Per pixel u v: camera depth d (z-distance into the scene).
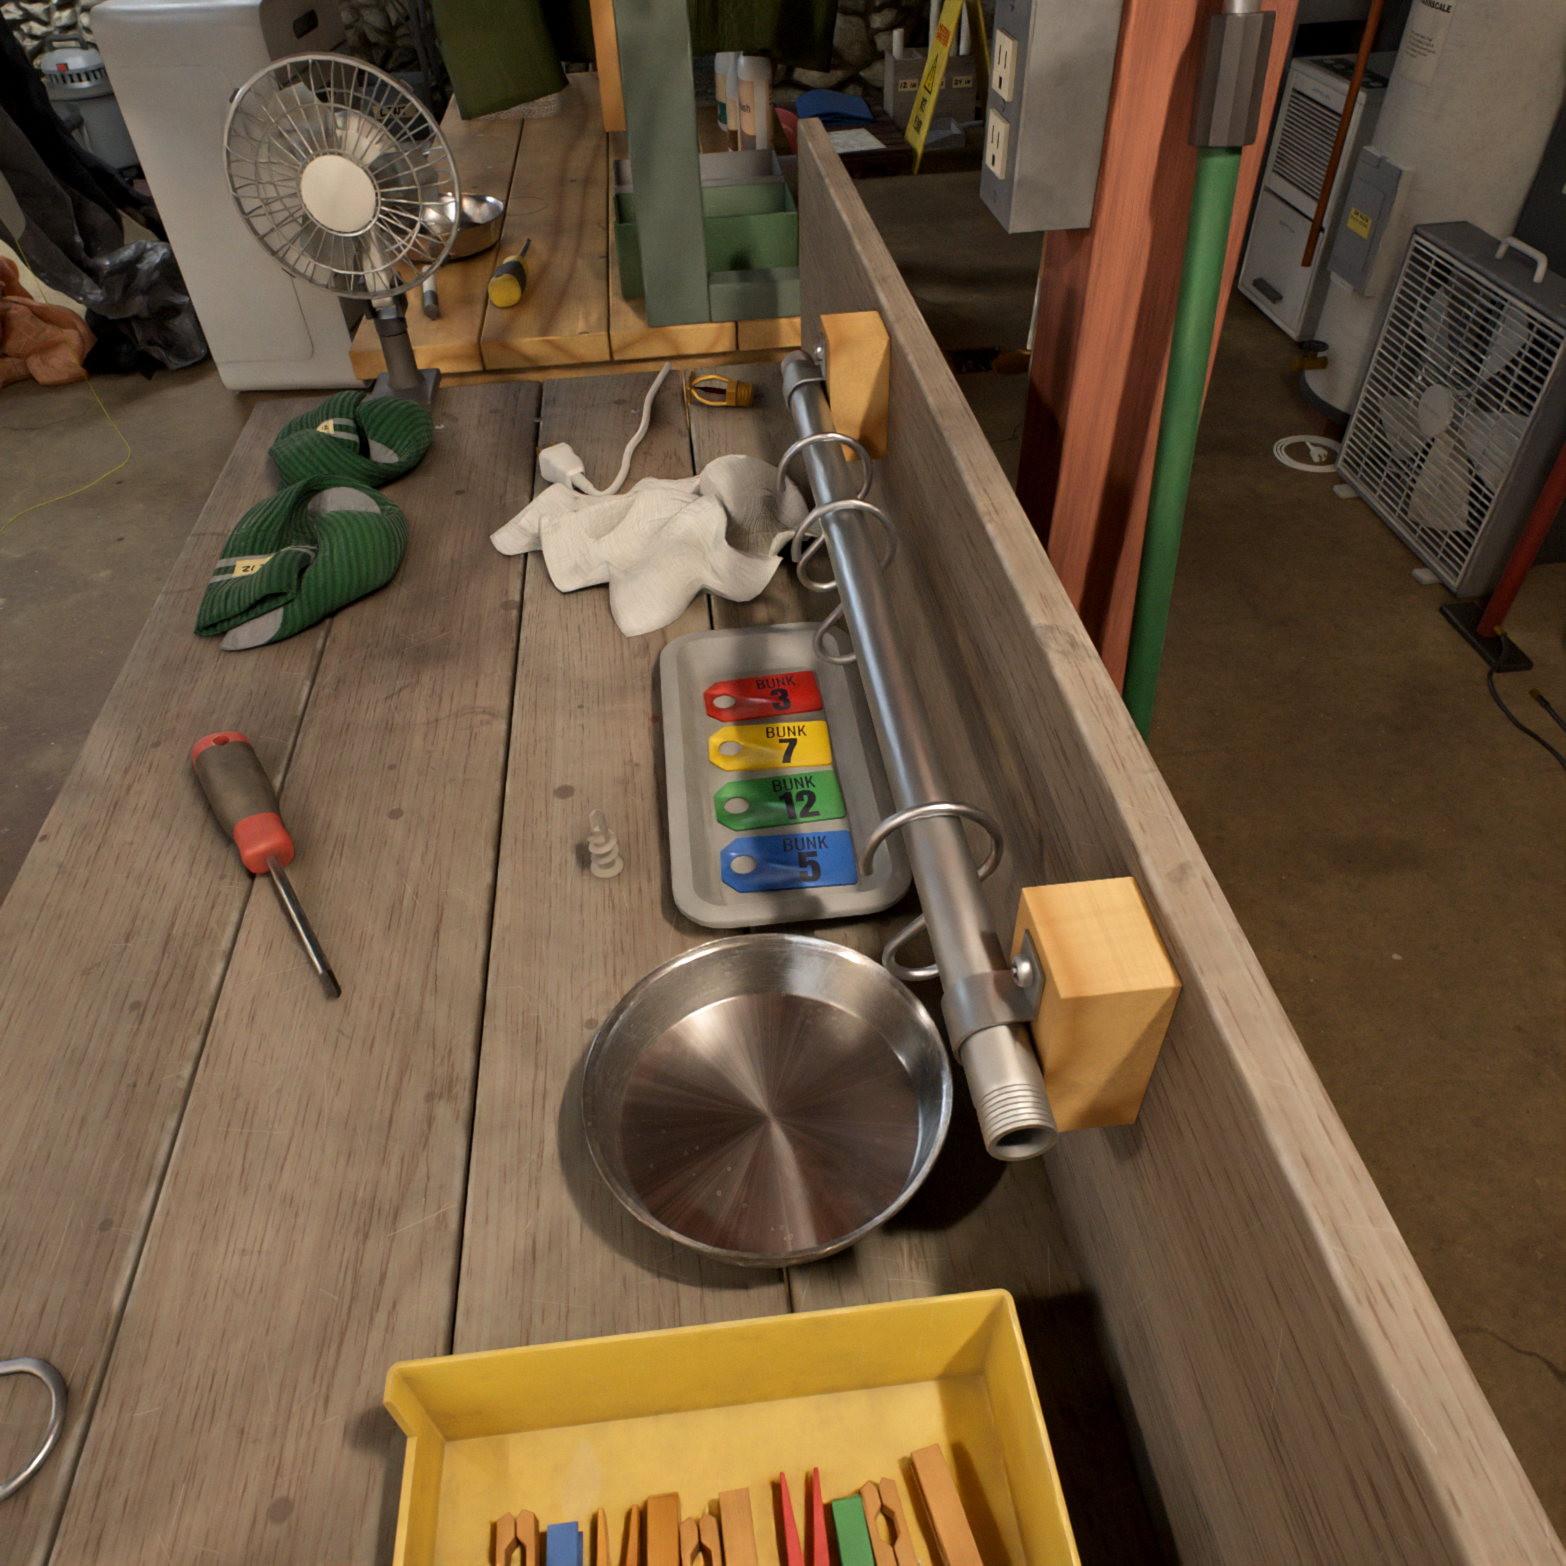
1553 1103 1.433
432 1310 0.442
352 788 0.661
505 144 1.675
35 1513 0.396
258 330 2.920
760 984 0.529
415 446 0.913
